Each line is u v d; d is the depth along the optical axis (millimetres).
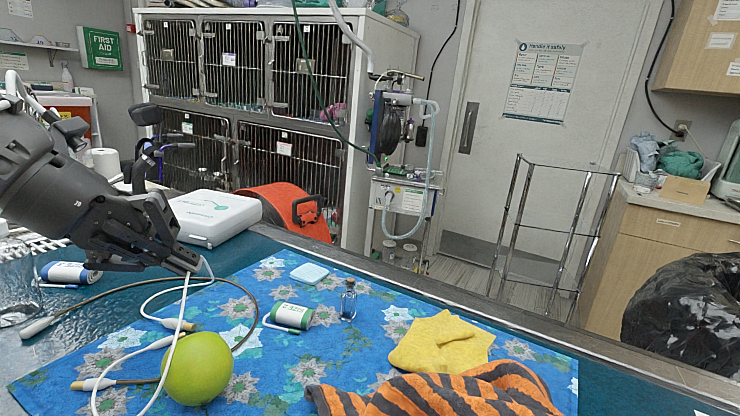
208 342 365
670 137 2032
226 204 785
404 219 2973
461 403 318
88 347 427
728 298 725
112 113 4172
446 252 2946
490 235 2739
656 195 1707
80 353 417
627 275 1767
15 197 302
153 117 2088
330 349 464
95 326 467
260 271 629
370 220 2217
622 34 2085
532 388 344
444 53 2507
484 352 473
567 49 2227
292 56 2407
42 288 531
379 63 2125
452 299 666
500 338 519
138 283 561
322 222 1753
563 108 2312
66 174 325
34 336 440
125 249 373
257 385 399
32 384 372
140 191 948
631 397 442
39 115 819
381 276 721
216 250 695
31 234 741
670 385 519
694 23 1642
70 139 390
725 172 1862
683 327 723
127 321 482
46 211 314
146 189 1054
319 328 501
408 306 573
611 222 1951
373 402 348
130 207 356
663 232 1656
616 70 2138
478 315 636
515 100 2434
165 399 371
